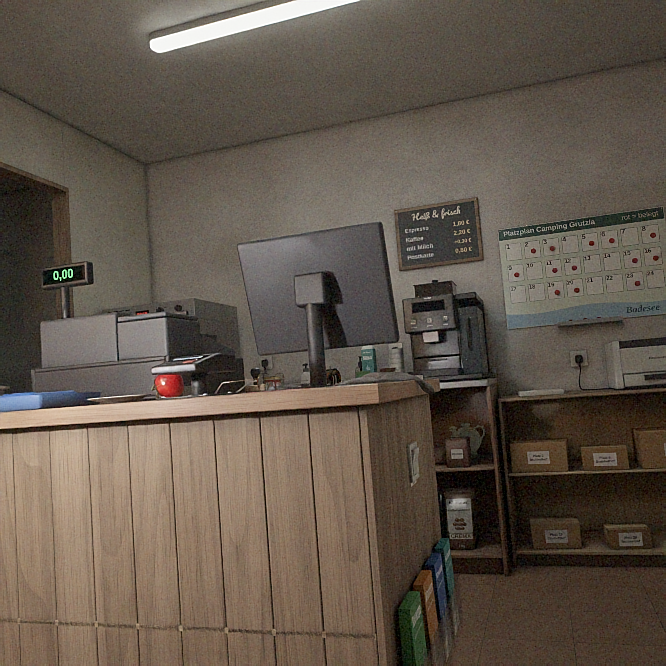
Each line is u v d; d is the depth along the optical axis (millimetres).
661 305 3334
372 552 1115
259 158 4097
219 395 1192
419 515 1477
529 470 3131
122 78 3178
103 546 1282
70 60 2976
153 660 1234
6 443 1369
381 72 3320
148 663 1237
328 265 1592
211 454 1220
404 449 1393
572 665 2021
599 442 3388
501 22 2935
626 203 3420
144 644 1242
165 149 4122
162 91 3344
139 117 3629
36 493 1339
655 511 3290
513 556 3091
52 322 1688
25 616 1331
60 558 1312
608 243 3428
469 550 3091
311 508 1154
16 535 1350
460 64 3300
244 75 3242
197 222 4210
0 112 3174
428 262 3711
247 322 4061
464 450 3110
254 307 1674
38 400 1340
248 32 2858
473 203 3651
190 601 1217
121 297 3959
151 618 1240
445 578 1563
